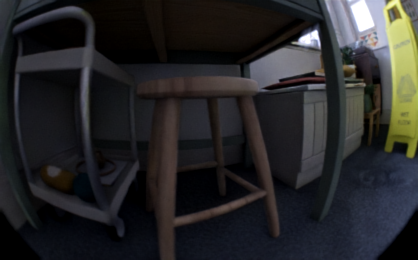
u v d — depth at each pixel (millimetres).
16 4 112
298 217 294
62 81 333
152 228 298
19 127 150
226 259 186
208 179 672
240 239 259
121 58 698
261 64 1001
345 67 648
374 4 787
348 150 582
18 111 156
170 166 215
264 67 1003
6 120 112
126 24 374
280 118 634
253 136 302
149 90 250
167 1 300
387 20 425
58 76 257
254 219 343
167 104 247
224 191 512
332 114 298
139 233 261
